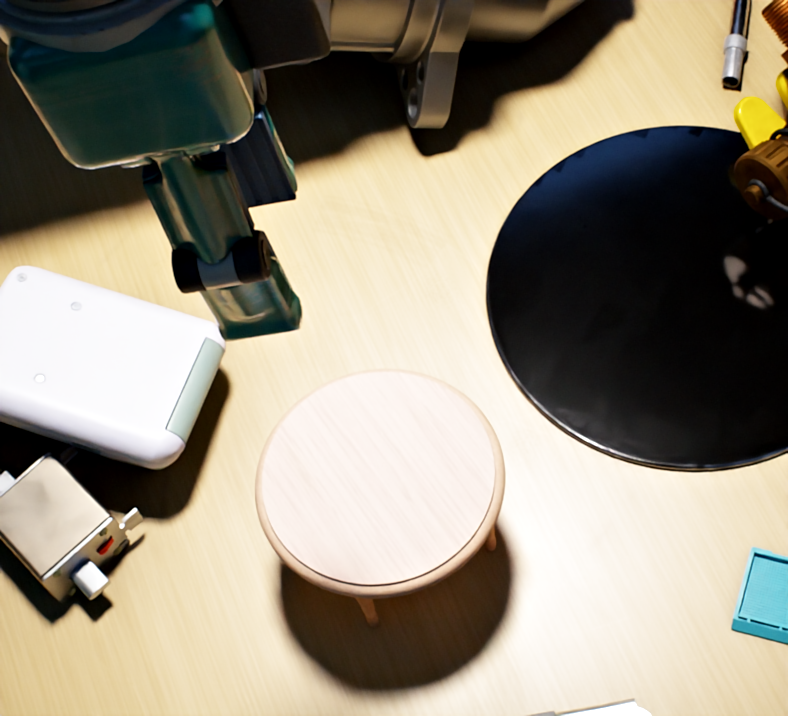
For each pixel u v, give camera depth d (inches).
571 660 25.69
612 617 25.99
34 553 26.54
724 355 28.12
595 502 27.09
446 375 28.73
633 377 28.11
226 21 14.27
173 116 14.49
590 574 26.43
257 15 14.46
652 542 26.58
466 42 32.76
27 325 27.67
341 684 25.95
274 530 24.81
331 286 30.01
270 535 24.86
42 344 27.49
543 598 26.31
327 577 24.36
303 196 31.19
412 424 25.48
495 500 24.70
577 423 27.78
